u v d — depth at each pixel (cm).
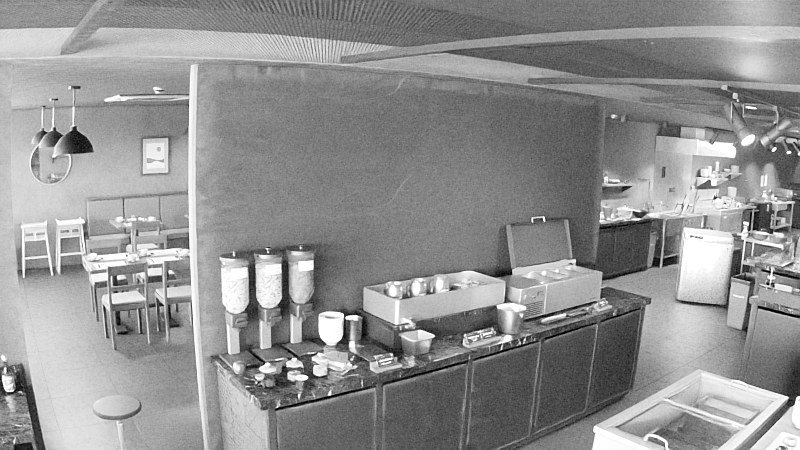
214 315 334.5
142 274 679.3
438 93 404.1
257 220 341.9
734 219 1196.9
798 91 256.4
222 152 322.8
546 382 419.4
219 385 338.4
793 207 1594.2
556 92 467.1
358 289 390.8
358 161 375.7
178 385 498.8
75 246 894.2
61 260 882.4
